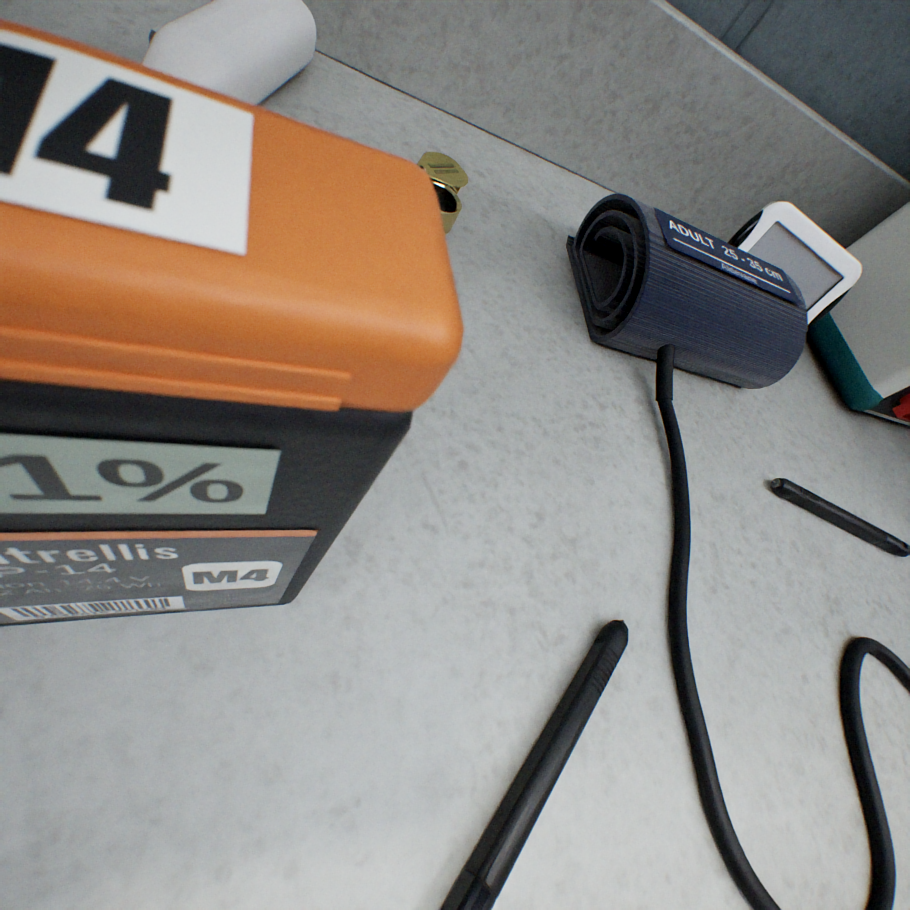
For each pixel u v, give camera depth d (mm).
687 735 175
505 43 277
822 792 190
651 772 162
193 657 122
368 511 161
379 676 139
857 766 201
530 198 305
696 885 151
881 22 301
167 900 101
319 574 144
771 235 326
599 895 138
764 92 310
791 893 164
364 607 146
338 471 60
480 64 285
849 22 301
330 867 115
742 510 253
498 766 142
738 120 325
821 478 306
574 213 322
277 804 116
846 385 362
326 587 144
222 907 104
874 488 333
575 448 218
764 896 152
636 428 244
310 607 139
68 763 104
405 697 139
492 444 197
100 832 101
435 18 264
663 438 251
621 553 201
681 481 229
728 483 258
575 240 287
